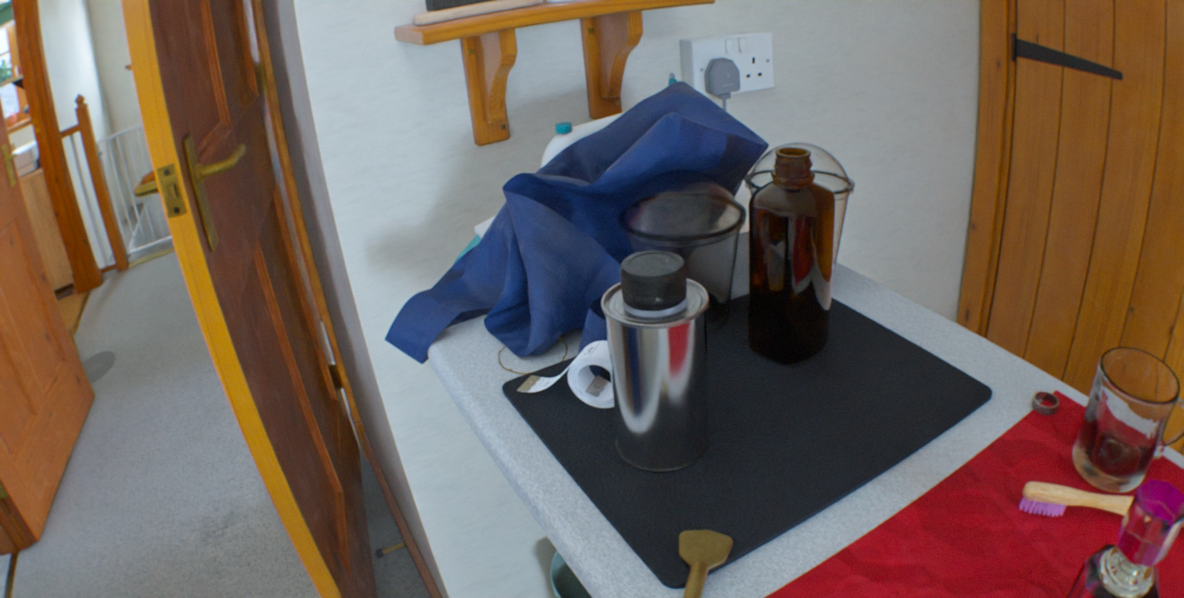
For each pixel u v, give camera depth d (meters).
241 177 1.071
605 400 0.490
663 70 0.957
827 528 0.380
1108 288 1.169
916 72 1.203
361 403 1.524
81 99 2.940
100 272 3.330
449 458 1.041
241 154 0.824
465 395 0.534
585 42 0.872
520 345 0.582
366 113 0.790
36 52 2.588
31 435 1.667
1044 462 0.392
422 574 1.407
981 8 1.214
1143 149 1.000
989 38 1.227
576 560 0.389
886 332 0.543
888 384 0.483
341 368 1.730
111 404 2.197
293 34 0.771
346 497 1.439
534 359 0.566
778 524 0.382
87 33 3.767
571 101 0.912
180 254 0.758
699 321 0.394
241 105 1.183
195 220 0.756
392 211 0.856
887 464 0.412
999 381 0.475
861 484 0.403
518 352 0.573
